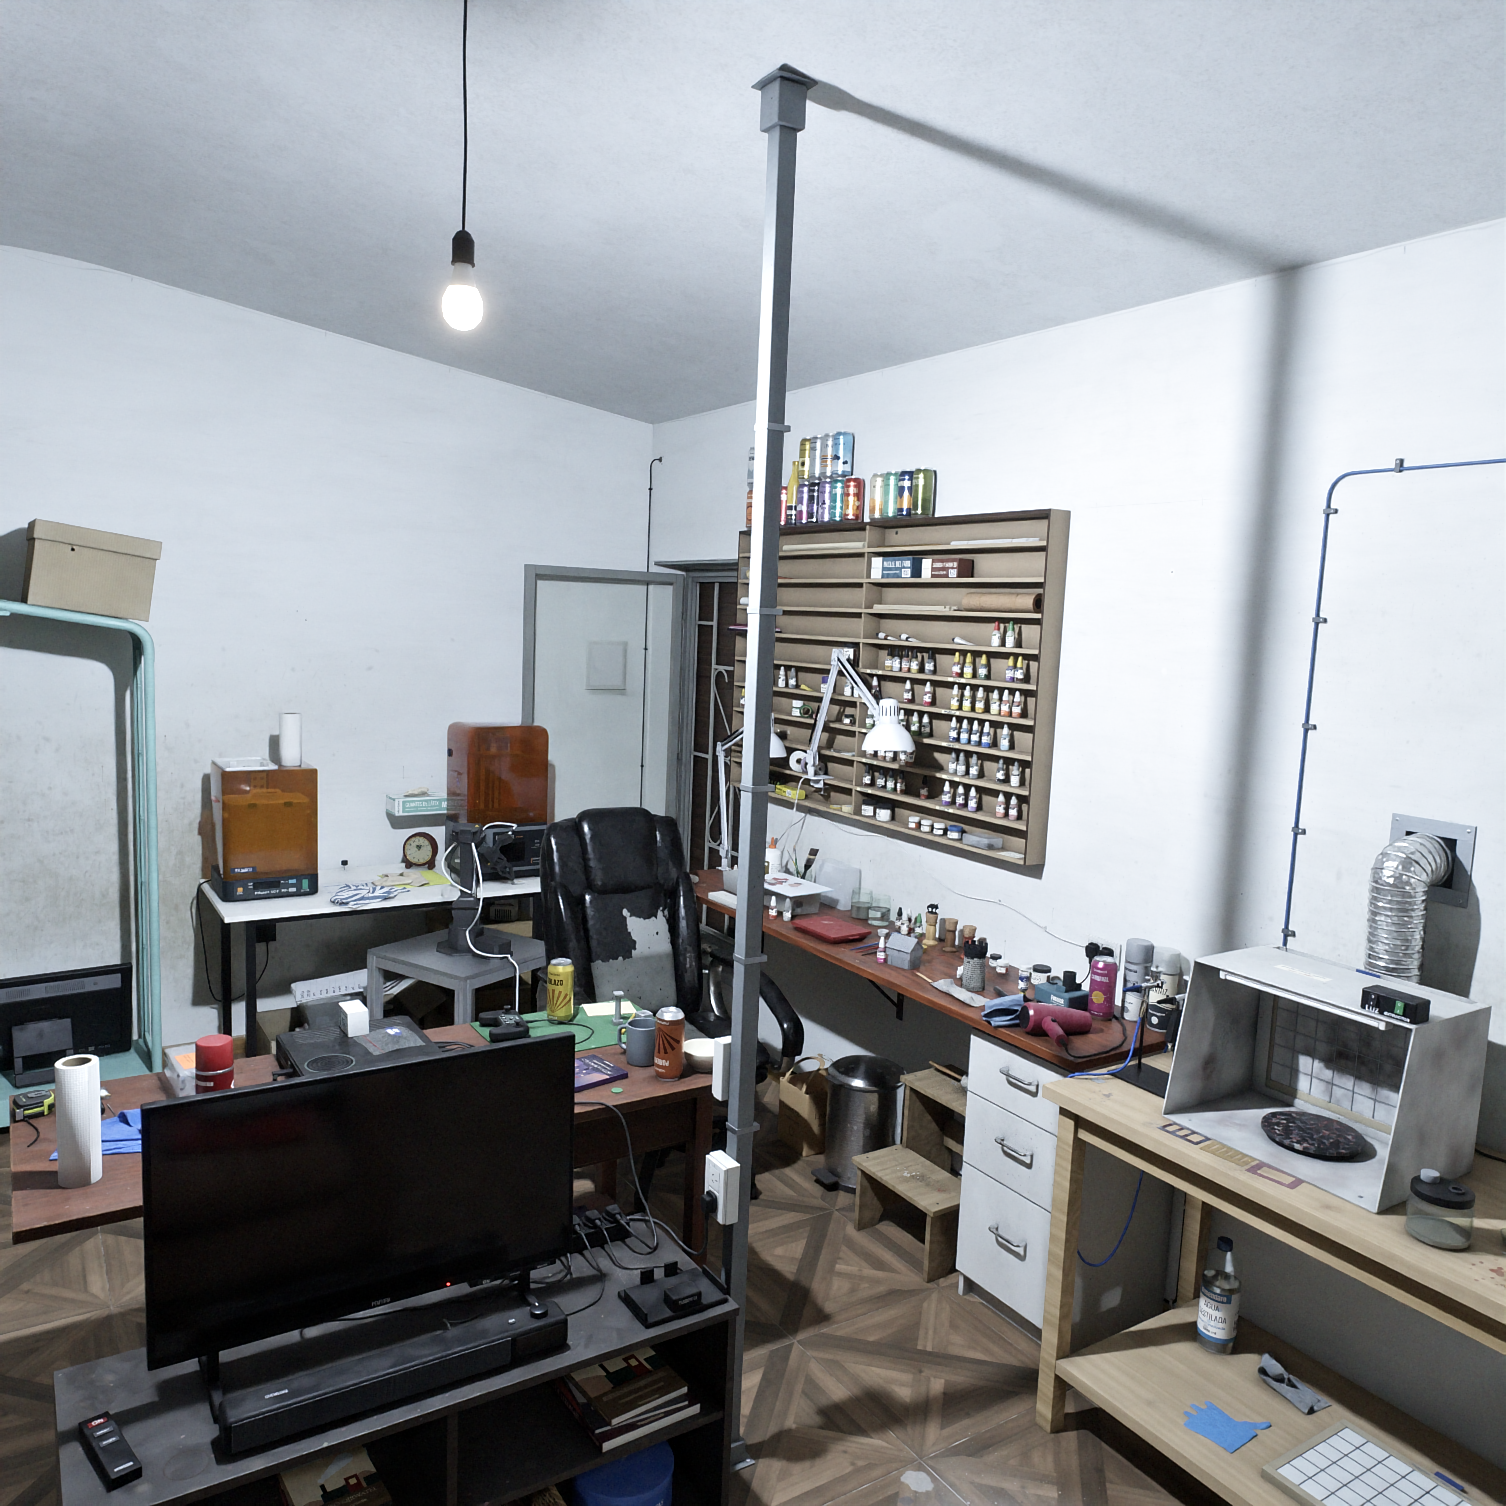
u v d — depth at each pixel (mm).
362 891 4241
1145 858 3042
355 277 3739
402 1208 2048
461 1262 2119
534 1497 2231
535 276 3471
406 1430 2119
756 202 2722
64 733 4146
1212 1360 2616
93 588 3750
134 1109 2315
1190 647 2908
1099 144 2230
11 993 3900
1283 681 2700
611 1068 2668
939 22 1918
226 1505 1944
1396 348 2460
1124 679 3082
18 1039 3908
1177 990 2933
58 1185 2070
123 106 2707
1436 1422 2458
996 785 3381
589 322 3848
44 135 2920
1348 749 2574
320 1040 2657
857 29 1972
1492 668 2321
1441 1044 2093
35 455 3998
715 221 2867
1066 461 3226
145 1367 1958
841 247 2912
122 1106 2398
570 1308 2173
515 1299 2194
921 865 3782
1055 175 2378
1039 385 3300
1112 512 3098
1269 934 2749
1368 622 2528
